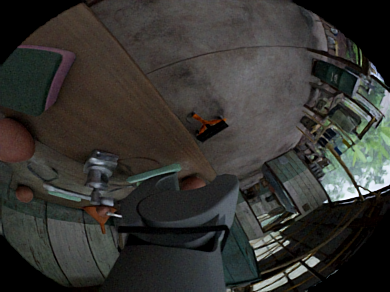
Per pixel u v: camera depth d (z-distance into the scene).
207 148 1.688
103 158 0.158
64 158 0.137
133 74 0.085
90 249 0.264
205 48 0.586
